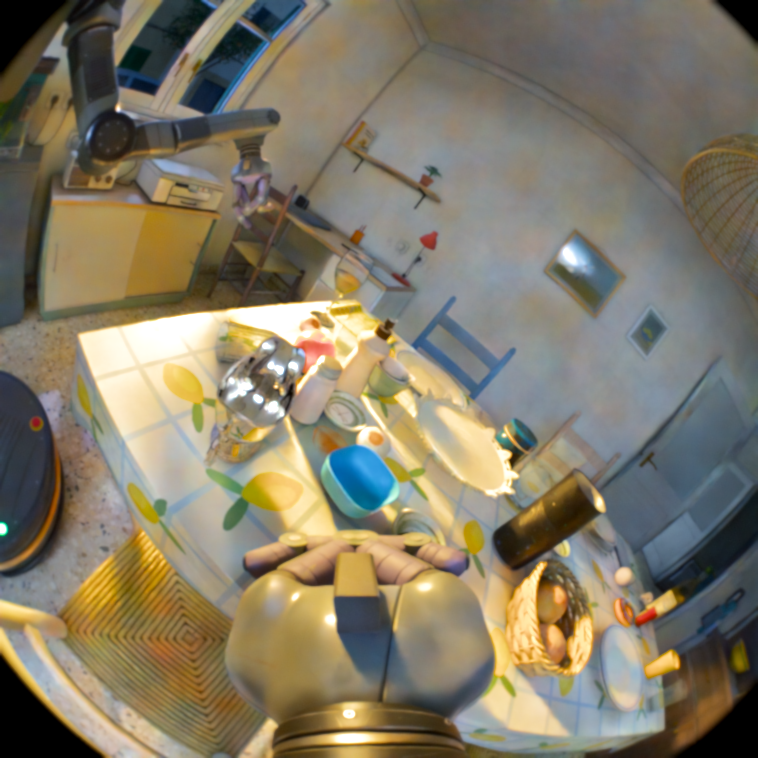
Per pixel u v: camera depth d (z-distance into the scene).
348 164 2.175
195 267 1.509
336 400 0.551
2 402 0.318
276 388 0.385
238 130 0.484
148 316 1.327
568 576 0.418
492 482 0.547
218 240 1.936
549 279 1.872
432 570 0.125
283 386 0.382
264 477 0.345
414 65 1.759
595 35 0.635
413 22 1.346
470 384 1.266
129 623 0.224
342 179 2.222
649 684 0.234
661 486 1.663
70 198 0.578
